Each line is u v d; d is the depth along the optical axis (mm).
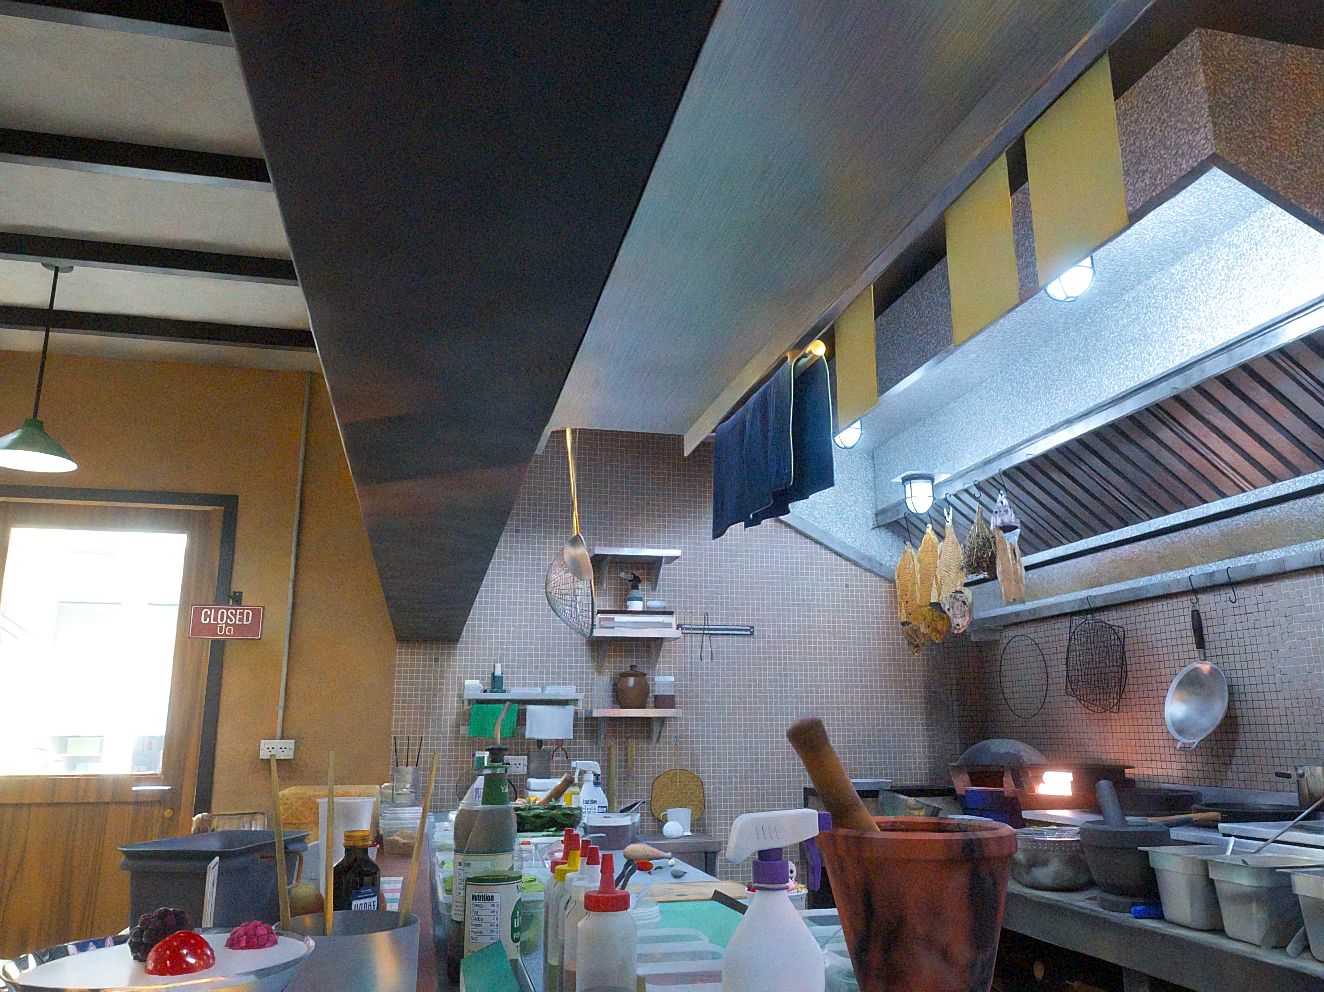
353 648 4012
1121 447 3176
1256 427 2758
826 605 4527
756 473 1079
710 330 937
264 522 4042
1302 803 2291
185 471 4016
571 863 1190
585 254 780
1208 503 3127
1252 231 2558
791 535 4565
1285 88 1899
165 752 3813
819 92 588
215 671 3864
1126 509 3410
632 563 4361
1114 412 3039
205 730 3809
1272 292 2487
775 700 4371
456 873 1291
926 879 922
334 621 4019
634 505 4423
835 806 1002
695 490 4506
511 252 776
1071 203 537
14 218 2952
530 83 574
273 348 3772
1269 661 3005
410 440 1275
